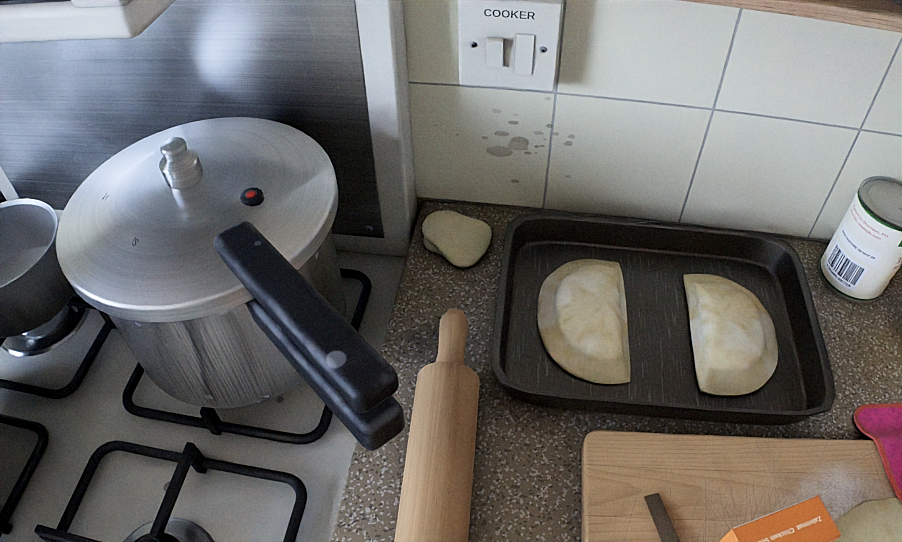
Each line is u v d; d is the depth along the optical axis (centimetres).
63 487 55.0
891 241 54.9
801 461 48.0
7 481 55.2
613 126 61.7
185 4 52.8
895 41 49.4
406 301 62.8
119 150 67.3
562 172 67.0
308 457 57.5
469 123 64.2
